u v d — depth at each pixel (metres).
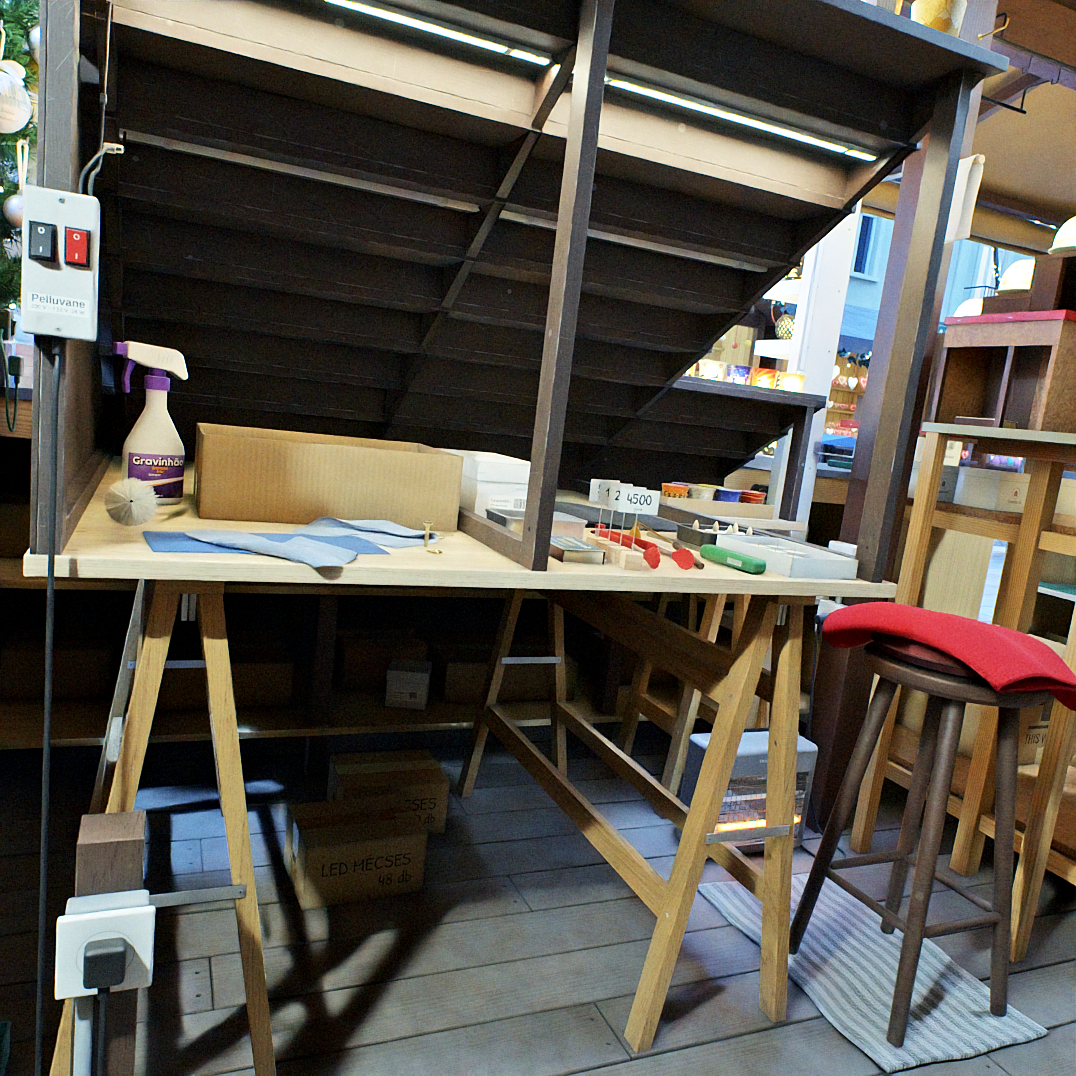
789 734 1.369
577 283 1.027
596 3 0.972
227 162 1.272
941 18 1.192
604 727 2.515
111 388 1.695
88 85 1.088
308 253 1.451
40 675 2.127
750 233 1.499
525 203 1.335
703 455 2.399
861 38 1.136
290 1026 1.347
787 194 1.375
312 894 1.644
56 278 0.797
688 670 1.452
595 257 1.524
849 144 1.316
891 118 1.281
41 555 0.863
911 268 1.256
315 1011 1.385
